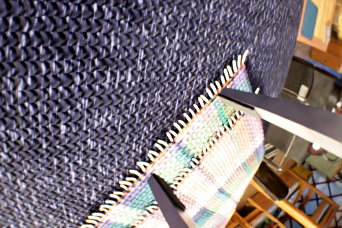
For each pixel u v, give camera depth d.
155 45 0.237
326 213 2.665
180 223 0.100
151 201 0.352
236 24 0.296
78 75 0.201
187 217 0.108
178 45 0.255
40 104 0.189
